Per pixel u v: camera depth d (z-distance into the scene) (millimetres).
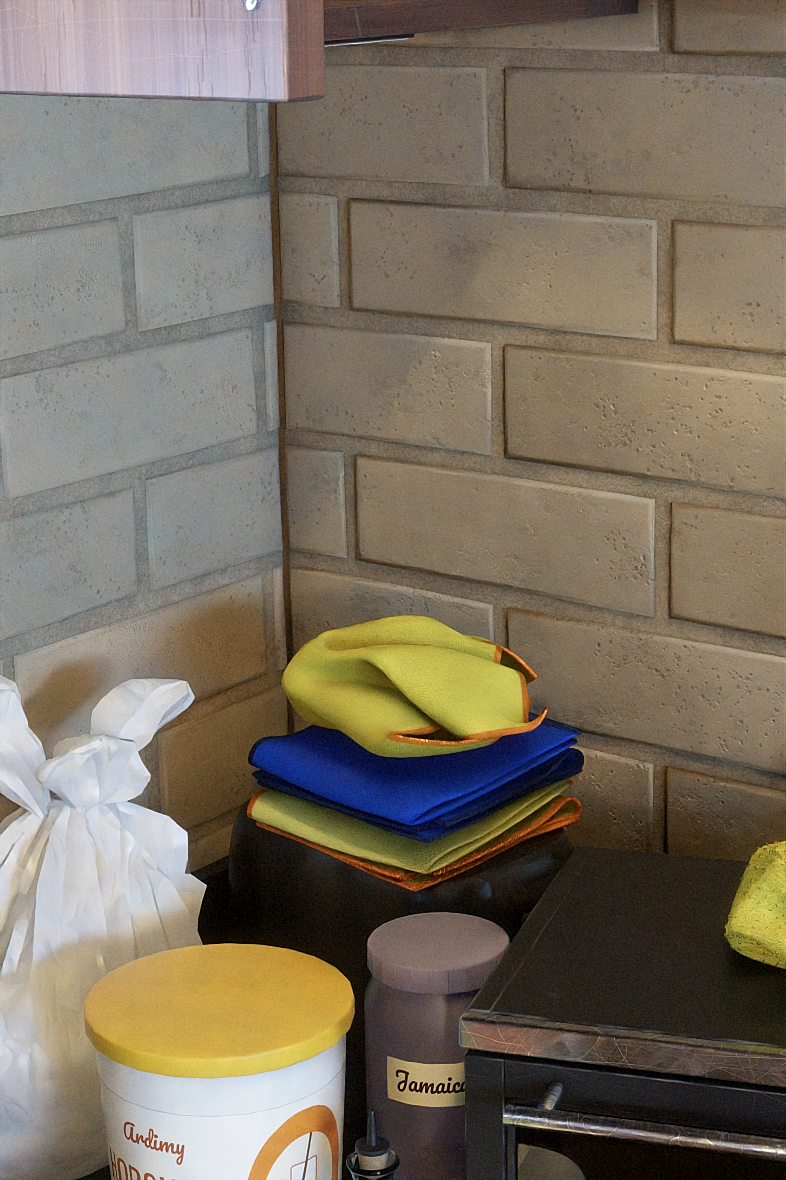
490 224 1876
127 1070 1505
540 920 1545
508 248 1871
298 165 1980
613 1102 1394
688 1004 1423
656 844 1916
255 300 2003
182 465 1968
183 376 1949
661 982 1453
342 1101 1567
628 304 1817
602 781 1932
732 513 1802
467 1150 1432
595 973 1467
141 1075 1498
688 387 1801
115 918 1692
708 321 1776
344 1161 1770
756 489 1785
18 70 770
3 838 1713
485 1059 1412
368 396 1989
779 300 1737
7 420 1804
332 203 1966
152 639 1967
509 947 1507
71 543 1878
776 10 1686
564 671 1929
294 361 2029
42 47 762
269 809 1793
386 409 1980
